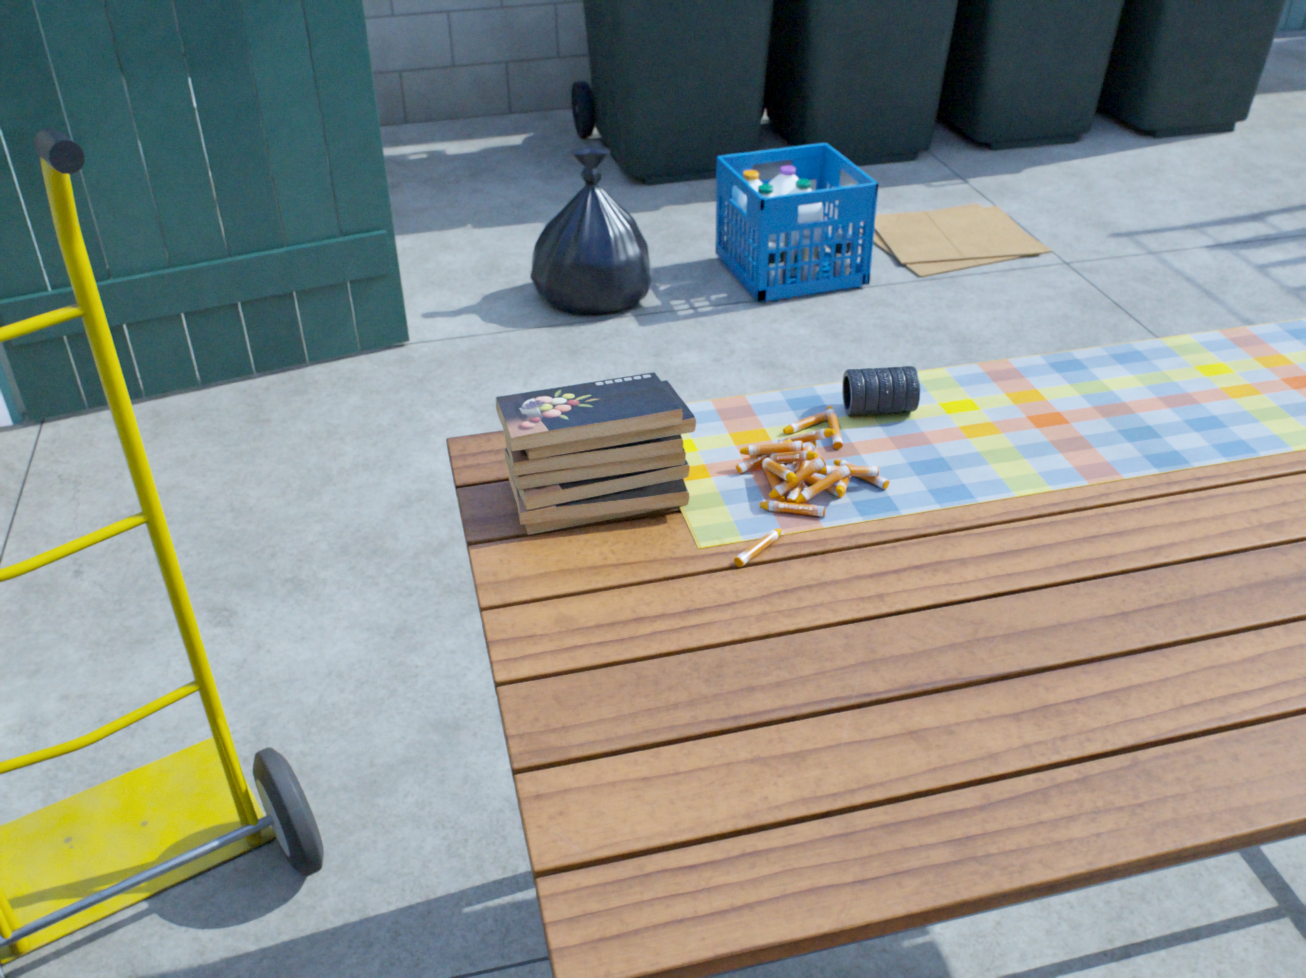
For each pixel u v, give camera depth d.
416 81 4.611
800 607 1.188
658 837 0.964
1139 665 1.115
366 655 2.257
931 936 1.757
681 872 0.937
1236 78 4.384
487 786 1.998
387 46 4.515
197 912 1.804
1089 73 4.262
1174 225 3.819
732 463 1.391
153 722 2.123
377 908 1.808
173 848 1.891
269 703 2.158
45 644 2.290
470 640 2.288
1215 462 1.381
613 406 1.268
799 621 1.171
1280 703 1.073
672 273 3.569
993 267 3.579
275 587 2.421
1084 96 4.313
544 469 1.258
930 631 1.157
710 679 1.108
